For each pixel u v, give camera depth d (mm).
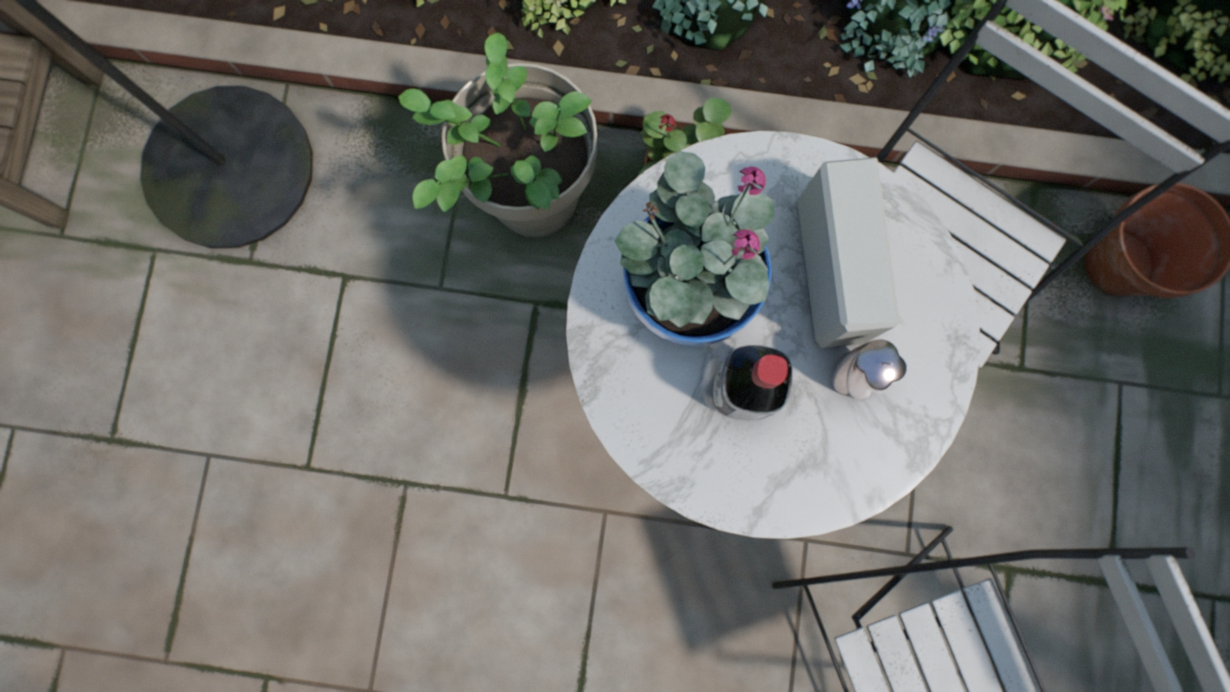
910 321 1225
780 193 1254
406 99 1511
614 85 1957
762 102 1951
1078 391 1925
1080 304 1956
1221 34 1829
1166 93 1210
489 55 1514
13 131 1780
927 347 1219
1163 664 1145
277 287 1959
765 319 1225
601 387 1209
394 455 1901
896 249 1241
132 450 1901
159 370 1929
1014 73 1956
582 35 2002
